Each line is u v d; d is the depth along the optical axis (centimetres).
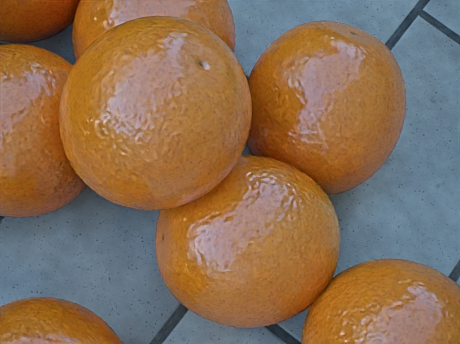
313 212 43.6
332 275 45.2
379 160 47.2
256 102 46.8
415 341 41.0
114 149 38.8
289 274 42.8
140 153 38.6
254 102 46.9
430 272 43.8
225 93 39.2
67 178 44.4
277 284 42.8
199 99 38.4
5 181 43.0
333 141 45.3
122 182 39.7
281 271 42.6
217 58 39.8
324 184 47.1
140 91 38.0
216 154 39.5
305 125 45.2
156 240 45.9
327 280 44.8
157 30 39.3
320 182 47.0
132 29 39.6
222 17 46.4
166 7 44.8
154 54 38.4
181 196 40.6
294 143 45.7
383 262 44.6
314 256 43.3
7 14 46.8
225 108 39.1
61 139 42.0
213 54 39.7
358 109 45.0
